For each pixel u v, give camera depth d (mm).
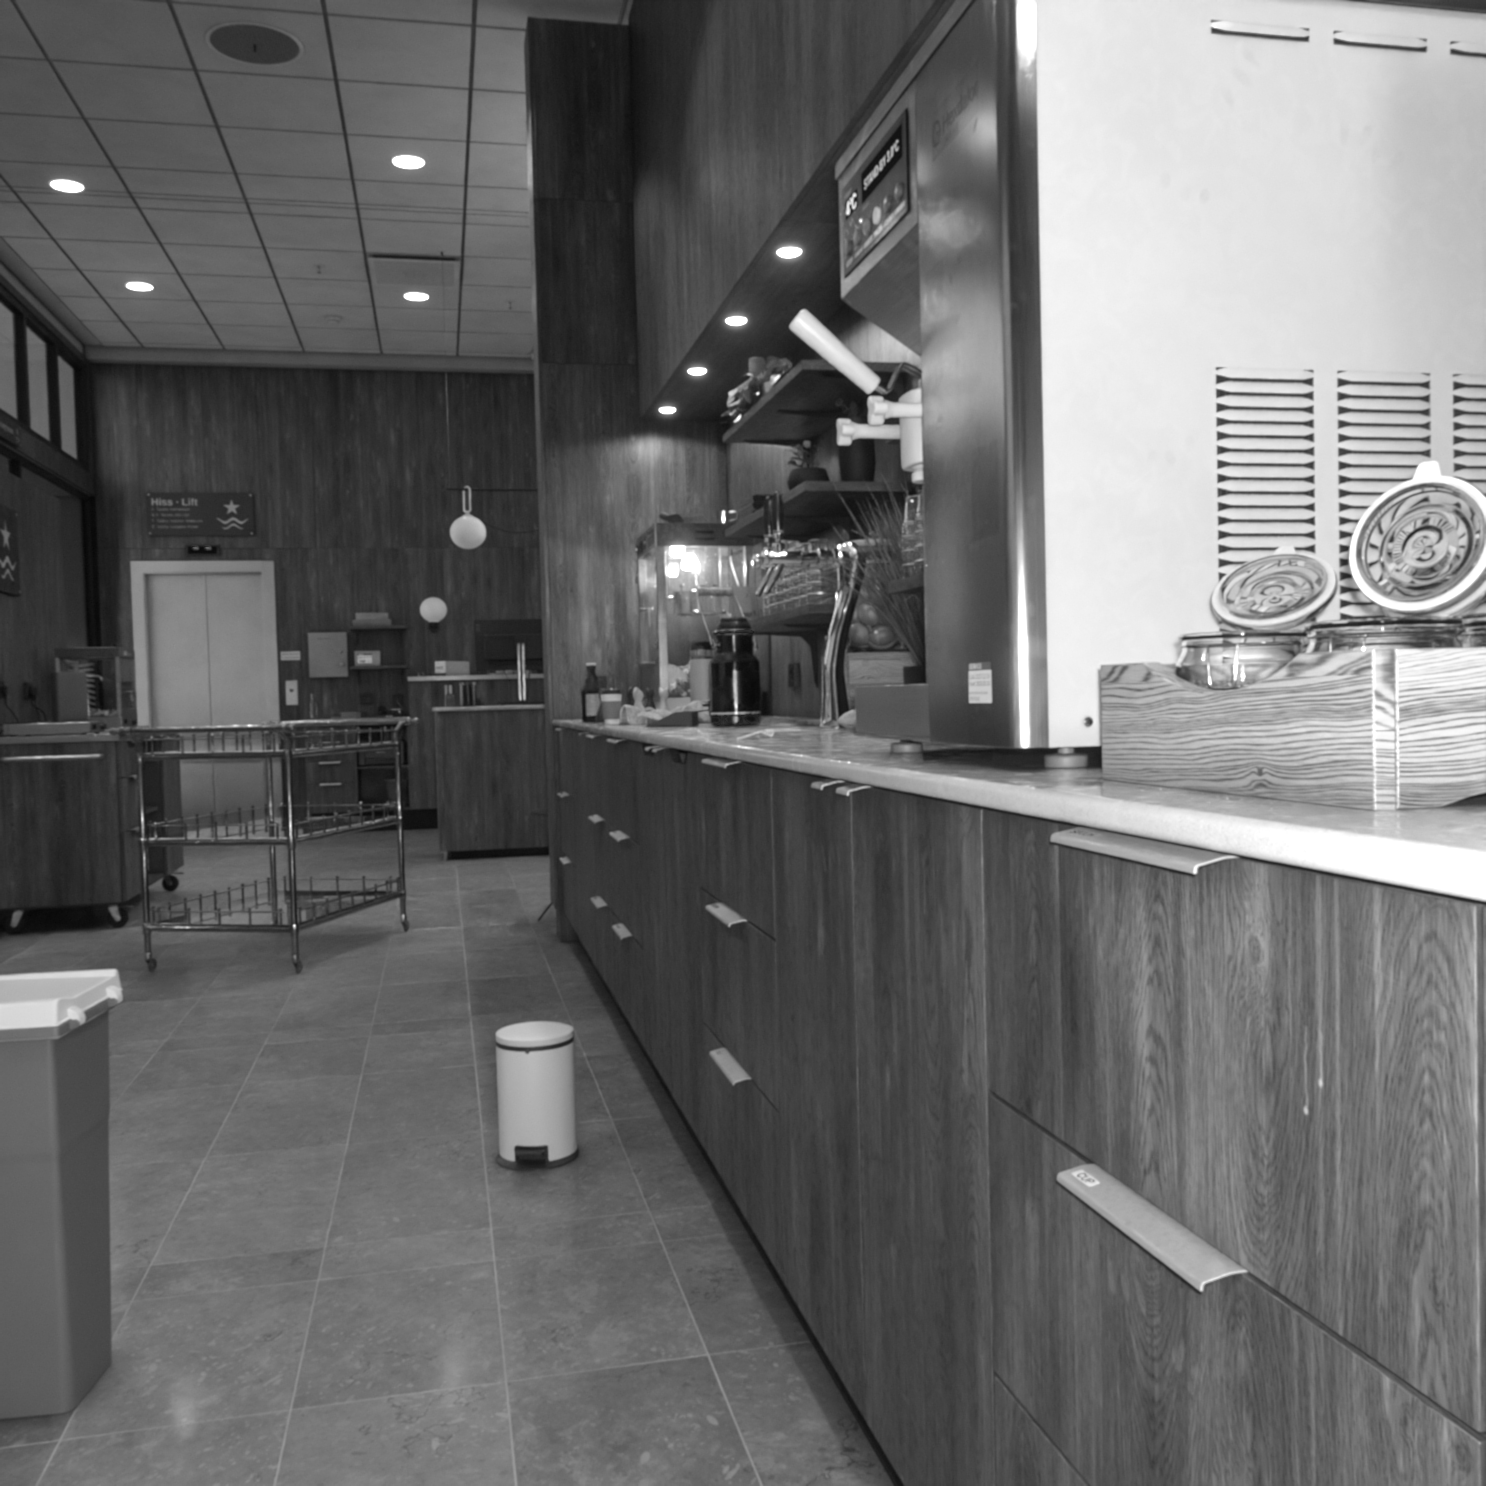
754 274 3756
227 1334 2198
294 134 6826
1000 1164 1208
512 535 11530
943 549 1446
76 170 7207
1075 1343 1072
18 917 6272
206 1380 2049
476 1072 3720
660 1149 3044
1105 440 1295
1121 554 1302
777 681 5033
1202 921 871
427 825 11026
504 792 8807
